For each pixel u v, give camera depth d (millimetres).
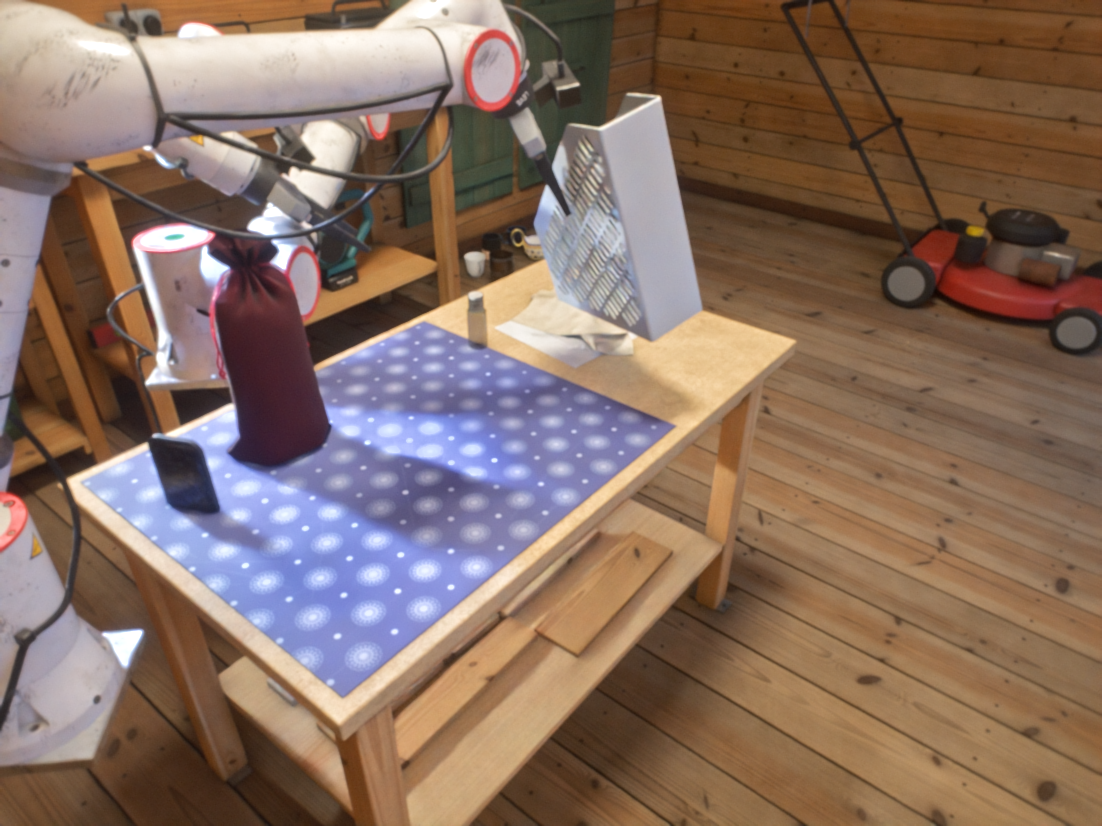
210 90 646
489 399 1272
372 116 1423
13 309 727
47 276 2118
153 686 1604
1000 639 1734
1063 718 1570
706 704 1585
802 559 1933
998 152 3300
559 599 1545
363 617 890
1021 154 3252
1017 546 1981
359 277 2671
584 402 1268
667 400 1281
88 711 753
